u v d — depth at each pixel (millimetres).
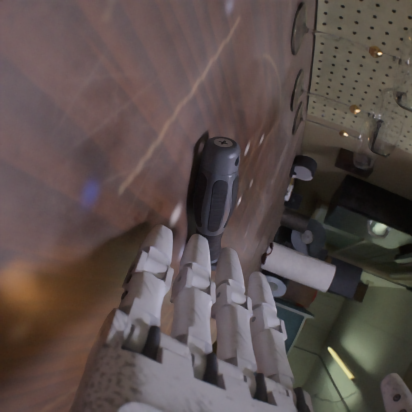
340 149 851
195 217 190
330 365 4599
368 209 955
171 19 99
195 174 179
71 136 80
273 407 76
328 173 1081
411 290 2773
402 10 299
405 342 2434
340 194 1001
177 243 192
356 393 2930
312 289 5516
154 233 133
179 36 109
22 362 85
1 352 74
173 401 58
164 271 114
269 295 150
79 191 92
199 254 140
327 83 563
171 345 81
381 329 3244
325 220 1240
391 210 933
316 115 703
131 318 83
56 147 76
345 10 361
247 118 240
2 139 59
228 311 120
